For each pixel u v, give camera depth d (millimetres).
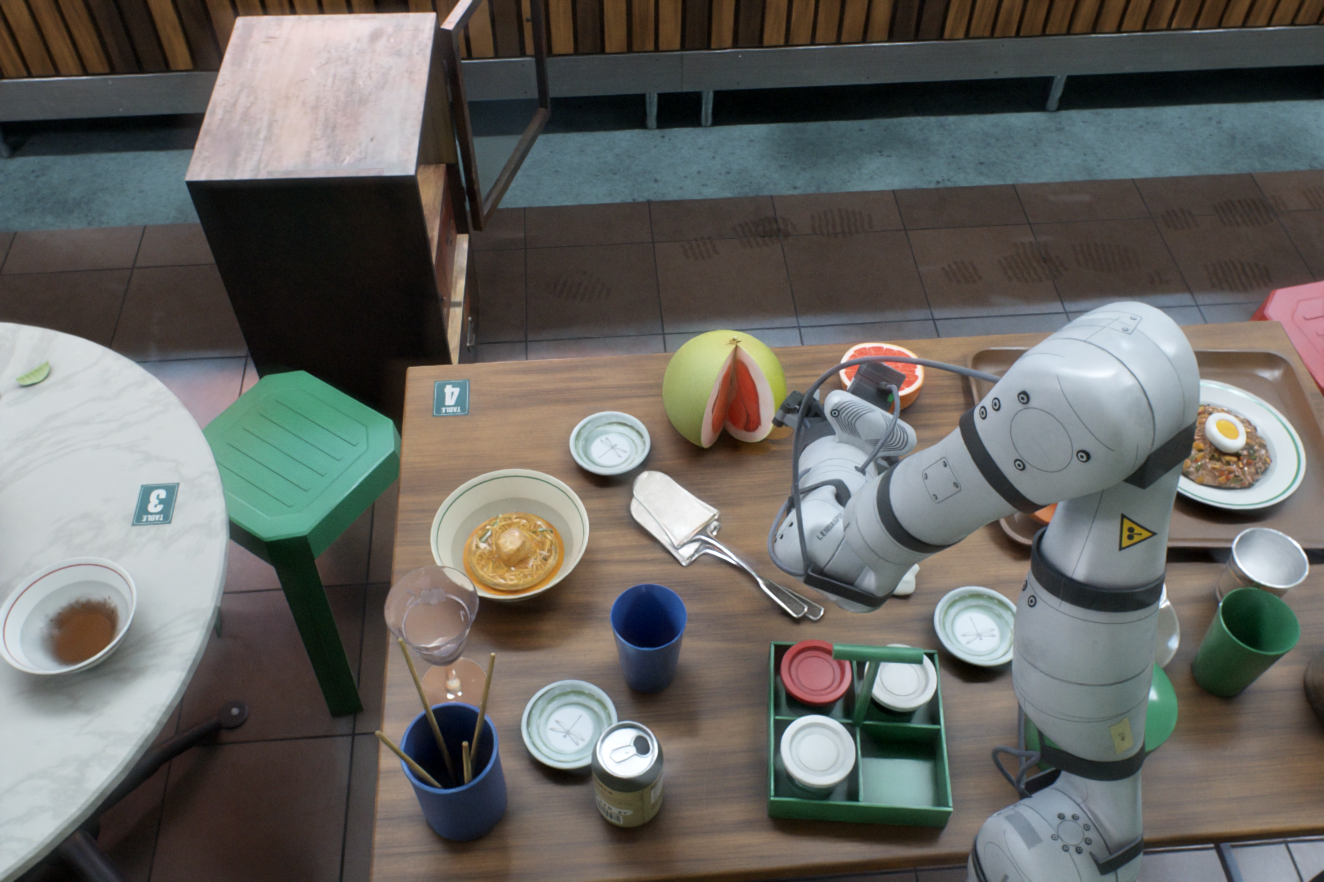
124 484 1415
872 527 867
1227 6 2871
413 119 1930
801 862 1139
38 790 1177
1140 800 883
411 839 1149
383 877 1126
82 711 1231
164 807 1939
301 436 1849
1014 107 3150
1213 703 1247
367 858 1890
